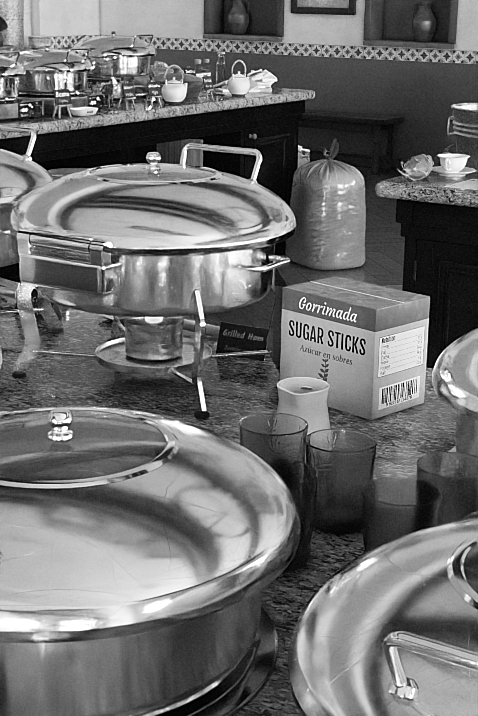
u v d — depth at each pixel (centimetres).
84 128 579.6
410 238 411.2
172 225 176.1
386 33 1105.6
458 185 399.2
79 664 101.4
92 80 671.2
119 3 1218.3
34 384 197.0
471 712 78.5
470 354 155.4
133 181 184.2
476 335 160.8
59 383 197.6
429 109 1076.3
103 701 102.9
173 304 180.9
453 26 1047.4
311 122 1098.0
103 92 659.8
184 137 653.4
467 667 75.6
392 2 1096.6
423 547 97.1
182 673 105.9
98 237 175.8
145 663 103.4
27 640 97.0
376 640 86.2
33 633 96.8
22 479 106.2
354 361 183.3
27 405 187.2
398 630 86.2
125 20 1218.9
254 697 111.7
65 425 113.8
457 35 1049.6
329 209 704.7
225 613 108.1
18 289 197.0
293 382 167.6
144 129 622.2
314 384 167.4
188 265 179.7
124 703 103.7
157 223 176.0
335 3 1098.2
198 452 115.2
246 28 1164.9
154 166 192.4
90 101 600.6
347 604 91.8
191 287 180.9
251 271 183.0
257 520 108.7
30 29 1171.5
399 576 92.8
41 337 222.8
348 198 707.4
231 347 213.8
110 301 181.1
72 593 97.5
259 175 721.8
